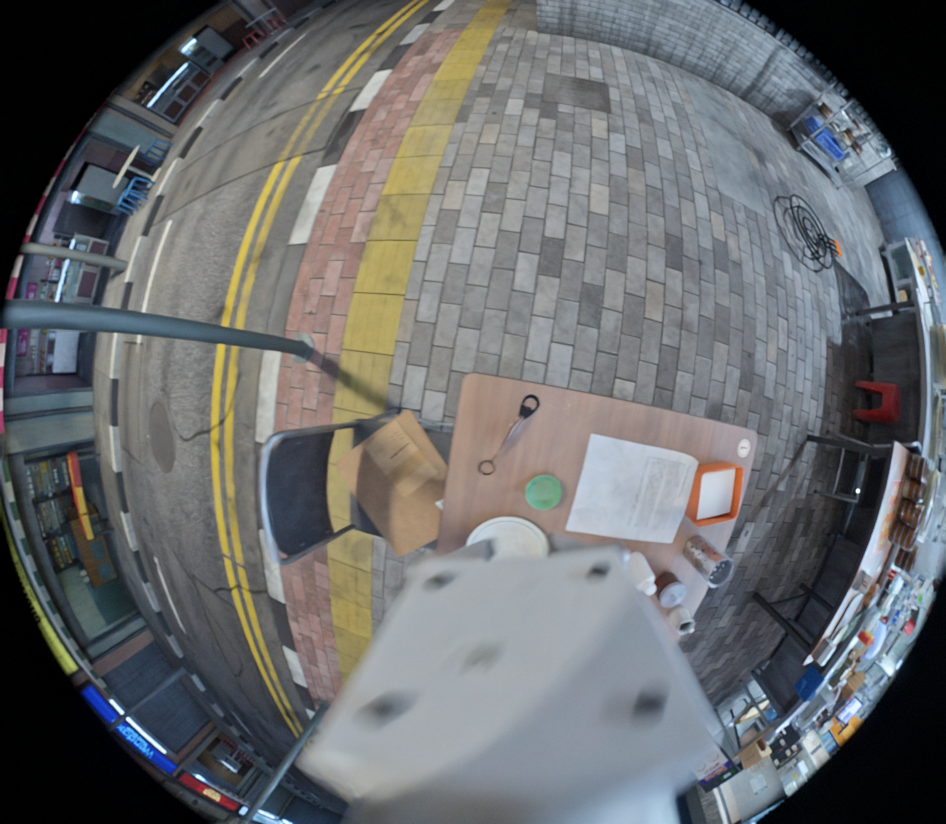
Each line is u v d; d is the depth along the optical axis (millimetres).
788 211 1033
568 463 615
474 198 1307
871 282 871
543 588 75
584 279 1287
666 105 1075
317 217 1405
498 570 87
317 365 1461
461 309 1362
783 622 881
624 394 1306
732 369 1224
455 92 1245
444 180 1314
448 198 1321
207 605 1841
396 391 1421
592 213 1251
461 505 647
